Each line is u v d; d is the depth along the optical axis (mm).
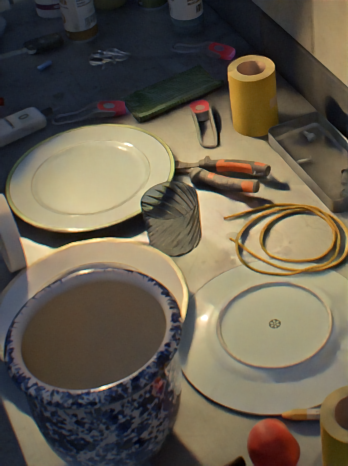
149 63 1935
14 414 1272
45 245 1527
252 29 1951
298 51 1786
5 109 1831
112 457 1123
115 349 1262
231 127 1751
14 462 2263
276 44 1866
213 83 1845
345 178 1602
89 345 1250
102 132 1728
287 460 1150
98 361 1264
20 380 1075
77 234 1543
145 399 1098
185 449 1216
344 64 1637
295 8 1740
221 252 1495
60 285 1189
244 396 1268
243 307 1380
